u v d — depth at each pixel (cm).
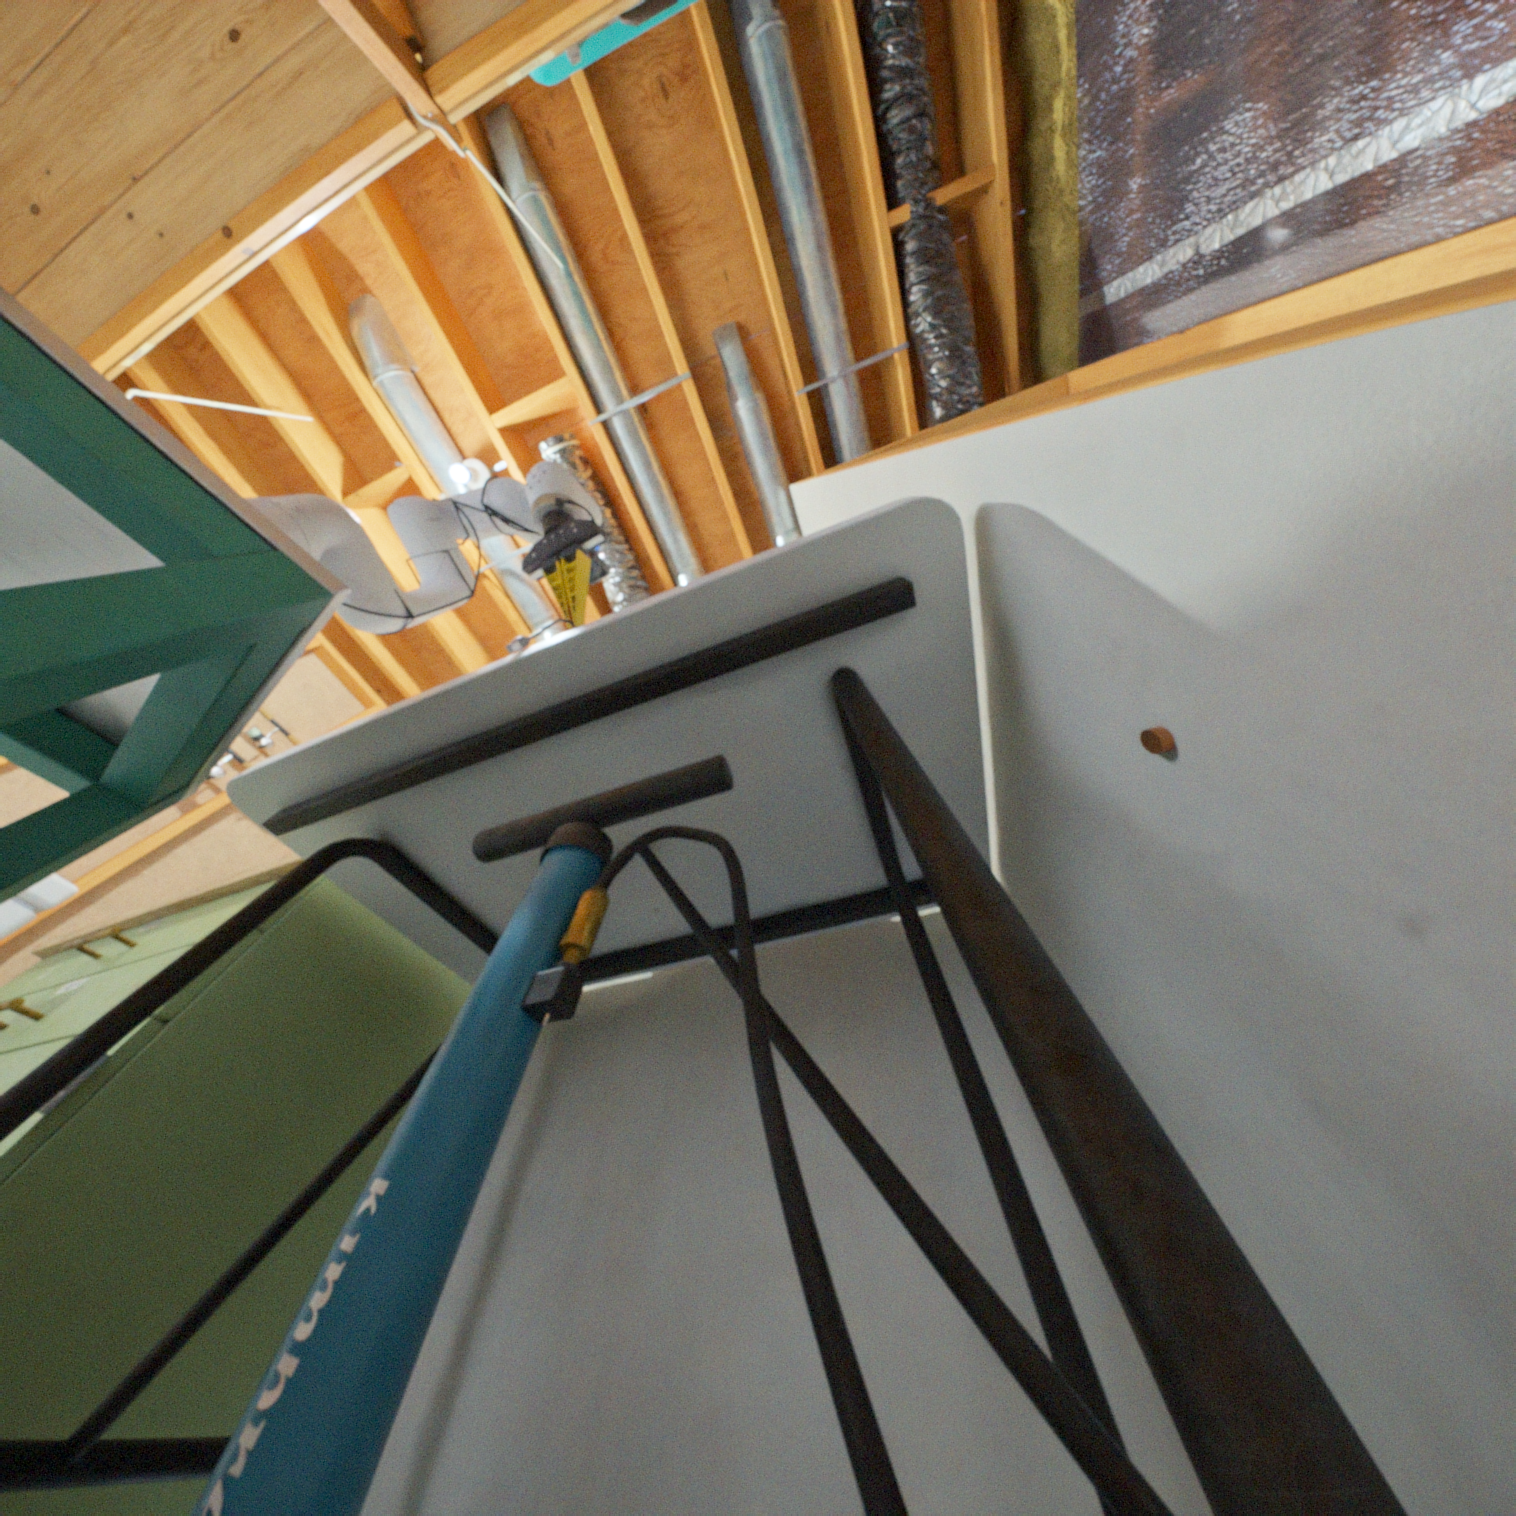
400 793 49.5
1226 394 14.9
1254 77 78.8
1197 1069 28.8
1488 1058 12.9
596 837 27.2
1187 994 27.7
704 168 138.8
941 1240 19.2
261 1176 45.5
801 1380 34.0
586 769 47.8
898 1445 30.0
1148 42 93.2
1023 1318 32.7
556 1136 56.9
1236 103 83.1
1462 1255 14.9
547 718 40.9
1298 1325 25.1
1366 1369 20.6
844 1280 37.8
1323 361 12.0
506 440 164.8
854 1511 28.4
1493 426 9.4
